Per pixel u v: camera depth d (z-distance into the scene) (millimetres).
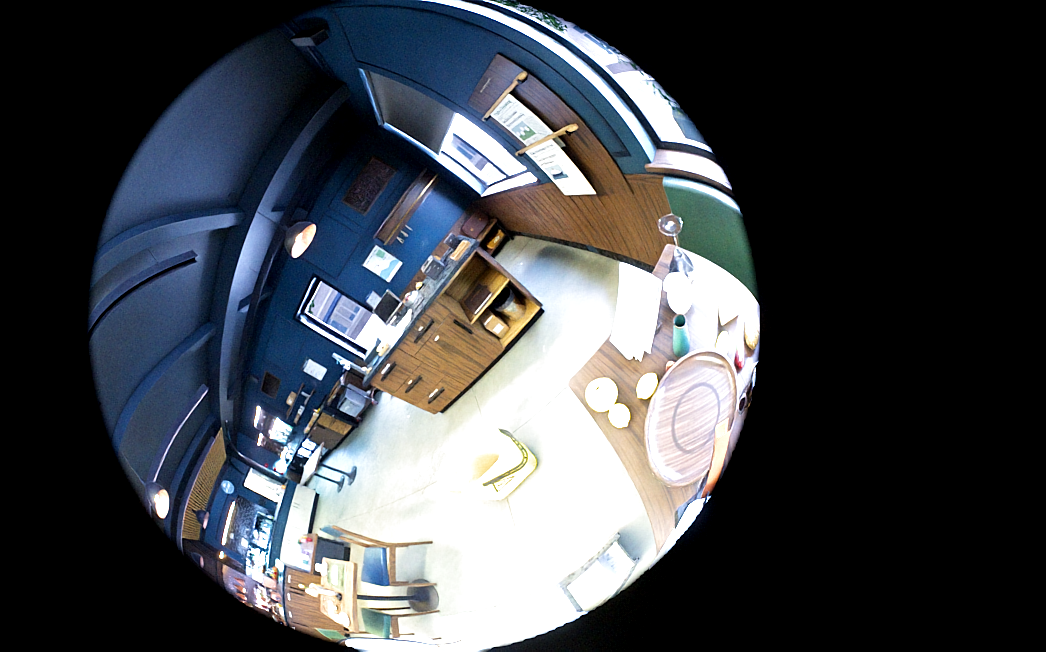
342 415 4473
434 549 1149
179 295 1270
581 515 635
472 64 507
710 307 201
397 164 2847
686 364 228
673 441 183
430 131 1718
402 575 1069
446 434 2045
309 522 3257
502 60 386
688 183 203
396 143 2487
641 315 348
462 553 969
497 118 846
